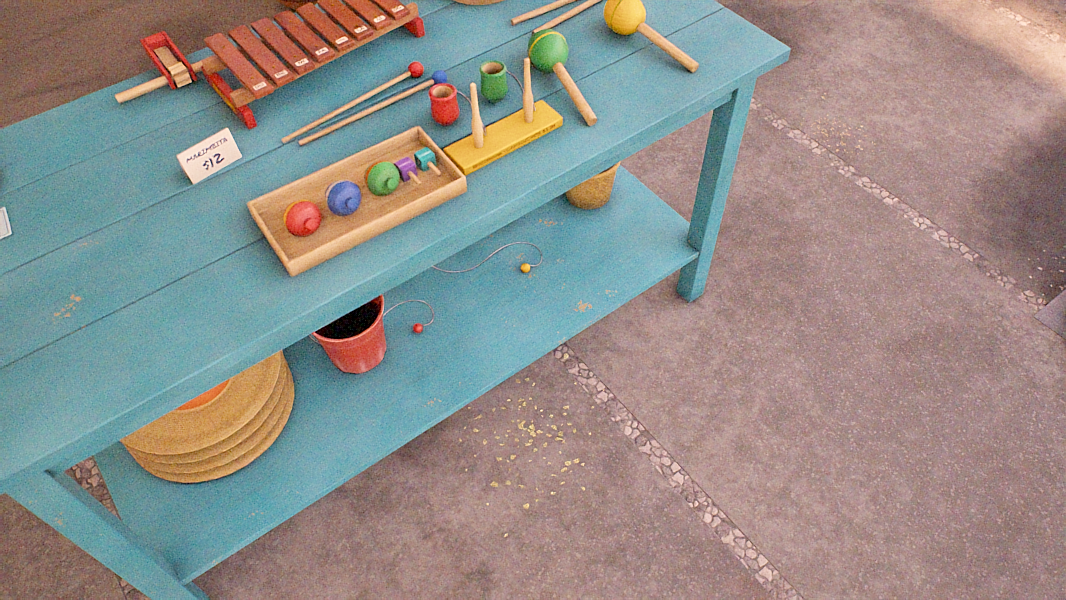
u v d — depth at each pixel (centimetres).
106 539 120.5
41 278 115.1
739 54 143.3
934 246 211.2
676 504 169.5
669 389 186.6
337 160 128.8
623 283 180.6
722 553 162.9
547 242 188.6
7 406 102.2
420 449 178.6
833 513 167.5
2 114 252.7
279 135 132.8
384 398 163.8
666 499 170.2
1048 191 222.3
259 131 133.5
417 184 122.3
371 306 167.2
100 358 106.4
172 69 138.8
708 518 167.7
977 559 161.0
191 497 151.5
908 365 189.1
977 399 183.2
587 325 175.1
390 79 141.2
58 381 104.4
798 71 257.1
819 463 174.4
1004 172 227.3
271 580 161.6
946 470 172.8
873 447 176.5
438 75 137.5
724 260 209.9
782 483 171.8
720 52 143.8
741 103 152.0
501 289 180.3
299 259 112.5
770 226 216.8
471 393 164.0
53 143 132.9
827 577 159.5
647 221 192.0
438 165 126.7
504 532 166.6
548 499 170.8
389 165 120.2
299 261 112.8
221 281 114.0
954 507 167.7
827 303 200.7
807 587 158.4
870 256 209.6
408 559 163.6
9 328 109.8
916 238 213.1
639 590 158.8
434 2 155.5
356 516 169.4
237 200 123.8
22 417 101.2
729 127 155.4
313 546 165.6
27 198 125.1
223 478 153.8
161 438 145.9
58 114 137.4
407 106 136.7
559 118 131.2
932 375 187.3
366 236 117.3
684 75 140.1
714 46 144.9
